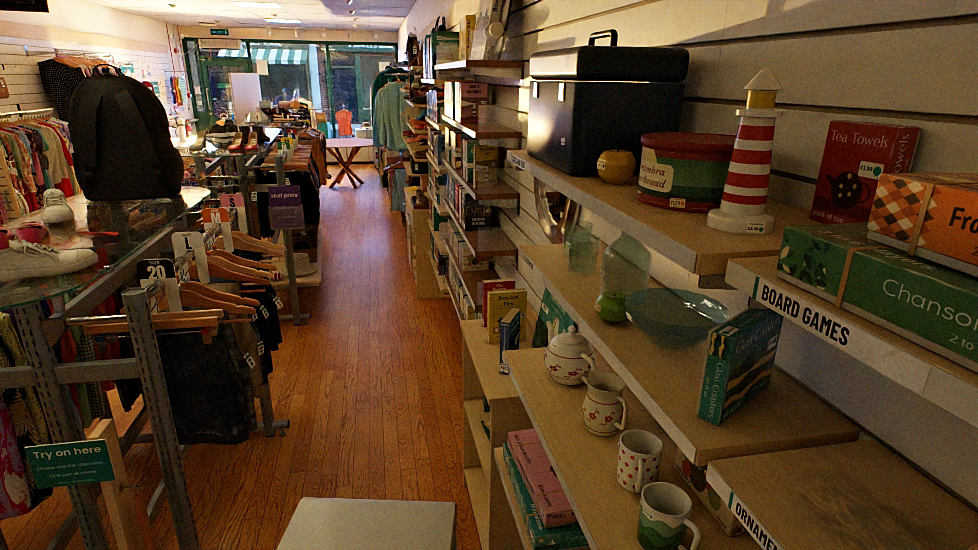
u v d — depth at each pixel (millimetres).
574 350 1397
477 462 2583
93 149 2191
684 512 942
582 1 1601
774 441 710
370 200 8607
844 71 731
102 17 7953
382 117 6246
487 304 2107
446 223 3887
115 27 8346
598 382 1267
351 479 2656
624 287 1224
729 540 961
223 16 9229
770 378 839
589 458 1164
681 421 746
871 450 693
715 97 1008
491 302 2083
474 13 3157
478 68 2222
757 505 600
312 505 1302
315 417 3133
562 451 1184
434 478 2670
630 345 957
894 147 621
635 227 734
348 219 7453
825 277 465
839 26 735
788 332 858
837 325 440
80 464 1316
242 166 3788
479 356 2043
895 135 617
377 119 6251
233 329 2088
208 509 2461
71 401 2016
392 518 1267
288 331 4178
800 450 691
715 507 1003
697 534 875
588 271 1322
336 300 4766
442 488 2606
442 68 2892
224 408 1892
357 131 12056
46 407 1462
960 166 593
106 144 2222
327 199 8635
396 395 3360
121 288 2713
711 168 751
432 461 2788
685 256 617
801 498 611
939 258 399
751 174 661
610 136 1029
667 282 1213
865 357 416
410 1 7078
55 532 2327
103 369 1472
